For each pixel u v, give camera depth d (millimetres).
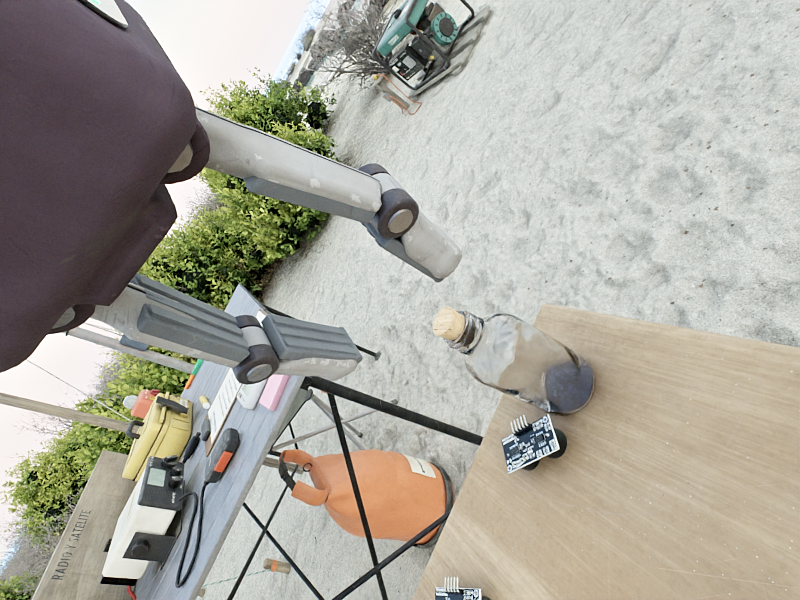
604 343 238
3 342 57
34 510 7116
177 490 844
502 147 1981
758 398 170
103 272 61
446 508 1221
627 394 215
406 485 1171
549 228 1457
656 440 194
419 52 3050
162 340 85
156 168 52
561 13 2088
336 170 85
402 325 2015
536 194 1604
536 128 1809
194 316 94
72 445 7688
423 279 2046
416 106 3470
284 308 4131
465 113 2538
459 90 2801
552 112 1762
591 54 1714
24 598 5876
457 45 3071
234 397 912
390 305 2218
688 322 935
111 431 3856
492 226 1755
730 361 184
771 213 895
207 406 1115
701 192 1048
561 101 1742
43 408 1650
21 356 61
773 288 832
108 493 1148
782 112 972
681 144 1160
